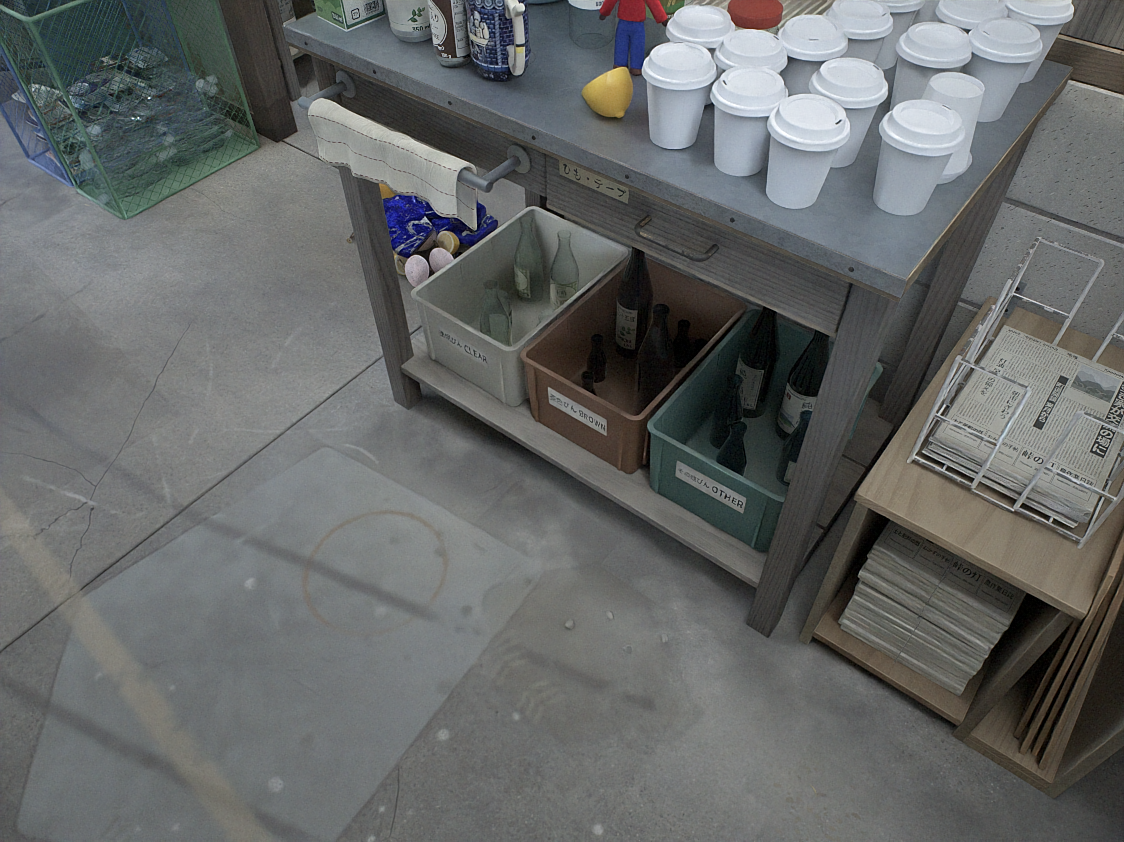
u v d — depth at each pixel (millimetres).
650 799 1297
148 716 1389
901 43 977
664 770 1326
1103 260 1254
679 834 1264
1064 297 1325
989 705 1250
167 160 2478
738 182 950
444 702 1401
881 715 1380
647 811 1286
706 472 1373
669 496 1492
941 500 1124
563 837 1263
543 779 1318
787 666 1437
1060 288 1320
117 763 1340
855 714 1381
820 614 1380
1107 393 1174
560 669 1437
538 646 1465
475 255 1719
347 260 2171
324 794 1306
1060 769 1270
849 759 1334
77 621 1504
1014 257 1336
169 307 2058
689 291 1655
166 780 1322
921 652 1332
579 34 1195
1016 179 1261
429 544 1604
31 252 2205
